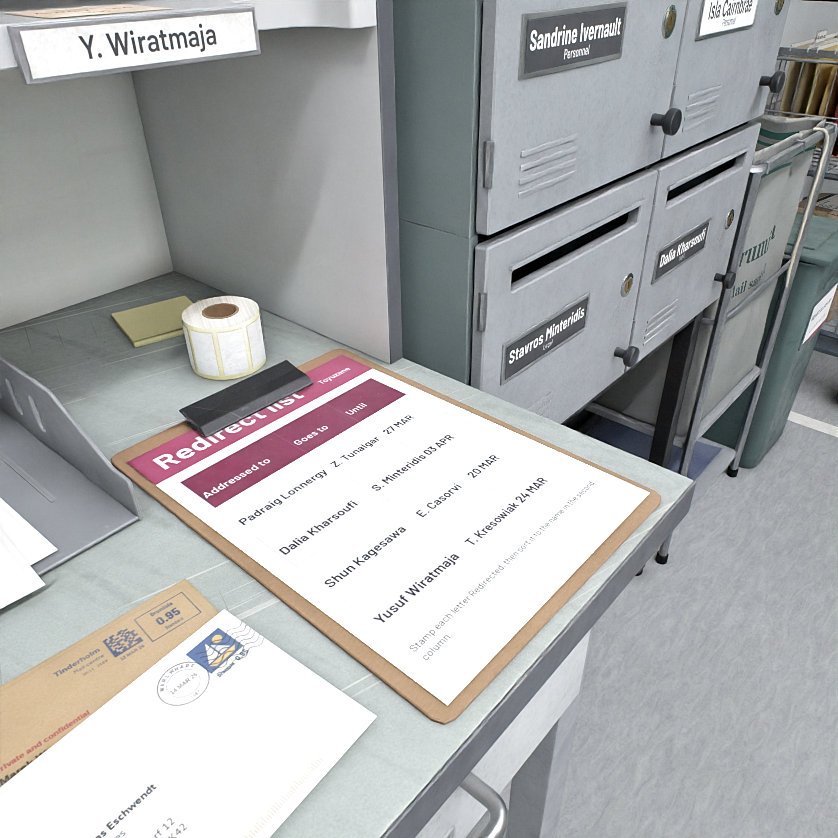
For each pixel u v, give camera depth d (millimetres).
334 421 550
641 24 652
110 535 452
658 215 836
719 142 899
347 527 451
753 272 1305
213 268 755
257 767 320
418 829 324
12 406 543
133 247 767
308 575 417
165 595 408
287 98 571
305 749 326
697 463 1658
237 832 296
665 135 776
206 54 396
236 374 610
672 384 1223
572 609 399
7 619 396
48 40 335
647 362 1347
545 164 615
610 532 444
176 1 440
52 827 299
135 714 342
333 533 446
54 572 426
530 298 679
